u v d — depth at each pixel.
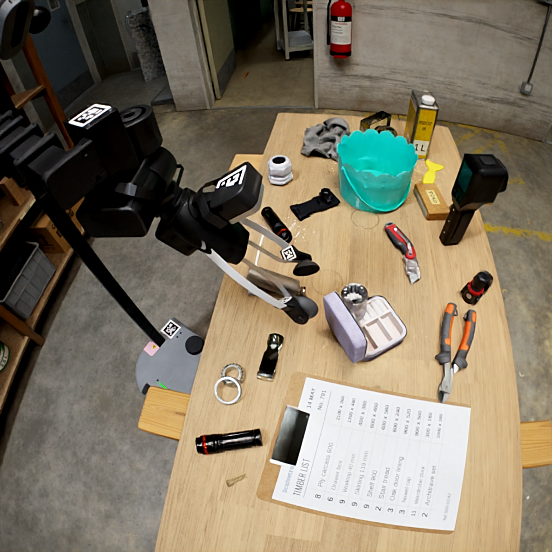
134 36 2.779
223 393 0.545
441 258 0.675
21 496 0.953
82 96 3.346
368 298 0.598
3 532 0.834
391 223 0.721
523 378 1.146
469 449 0.449
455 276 0.646
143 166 0.271
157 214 0.333
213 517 0.423
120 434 1.147
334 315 0.485
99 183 0.241
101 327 1.441
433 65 1.953
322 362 0.566
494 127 2.215
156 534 0.919
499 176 0.507
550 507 0.814
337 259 0.692
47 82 1.173
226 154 2.147
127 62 3.538
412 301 0.621
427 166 0.858
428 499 0.410
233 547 0.394
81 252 0.733
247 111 2.499
